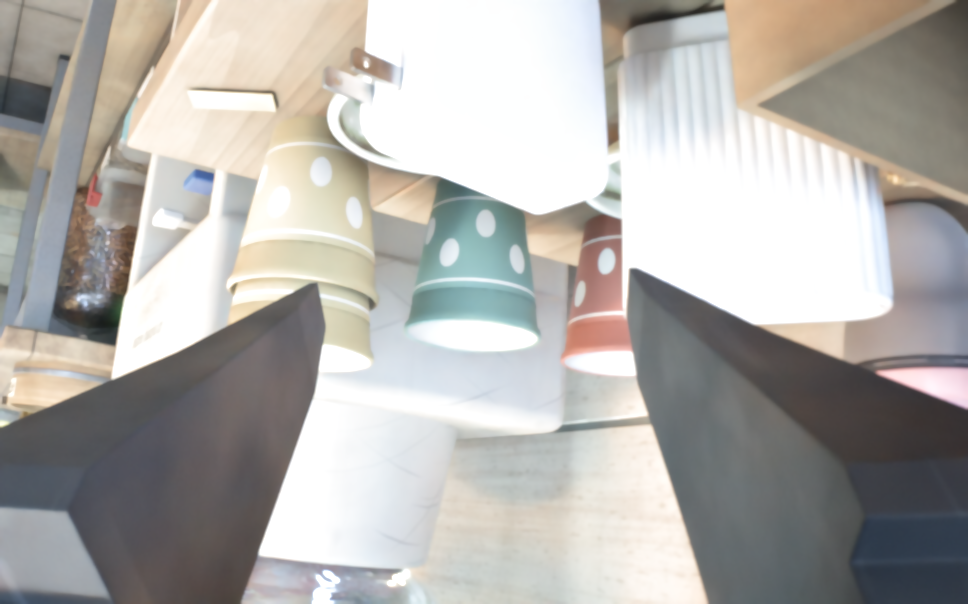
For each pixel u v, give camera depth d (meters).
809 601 0.070
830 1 0.148
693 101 0.258
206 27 0.330
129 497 0.091
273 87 0.372
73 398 0.105
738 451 0.087
